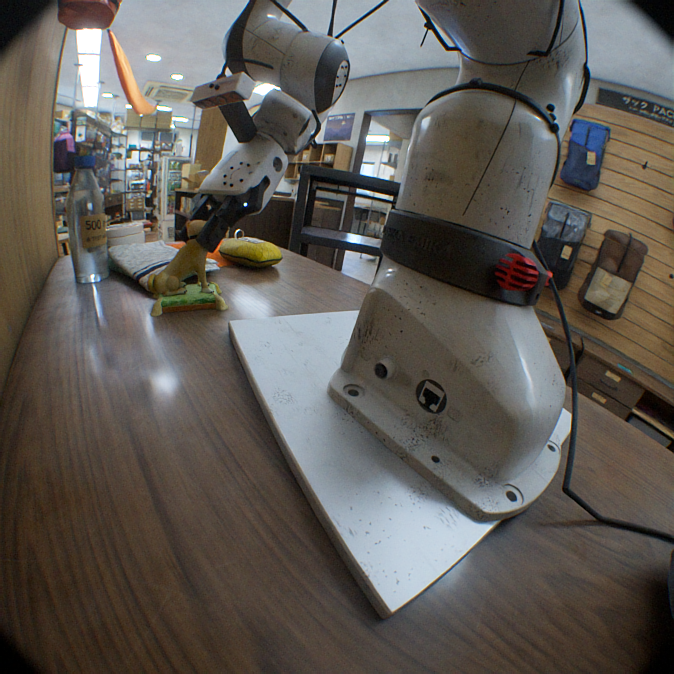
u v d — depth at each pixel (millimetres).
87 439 137
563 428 218
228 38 215
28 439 116
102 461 128
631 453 212
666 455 210
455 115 123
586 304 1488
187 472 143
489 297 150
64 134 1707
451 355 153
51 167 351
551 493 166
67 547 79
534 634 79
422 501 141
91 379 182
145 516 111
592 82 1042
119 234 418
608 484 173
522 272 134
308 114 276
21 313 212
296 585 103
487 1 71
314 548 122
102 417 156
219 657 66
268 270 523
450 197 144
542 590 101
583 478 180
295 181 3595
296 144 326
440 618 93
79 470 117
